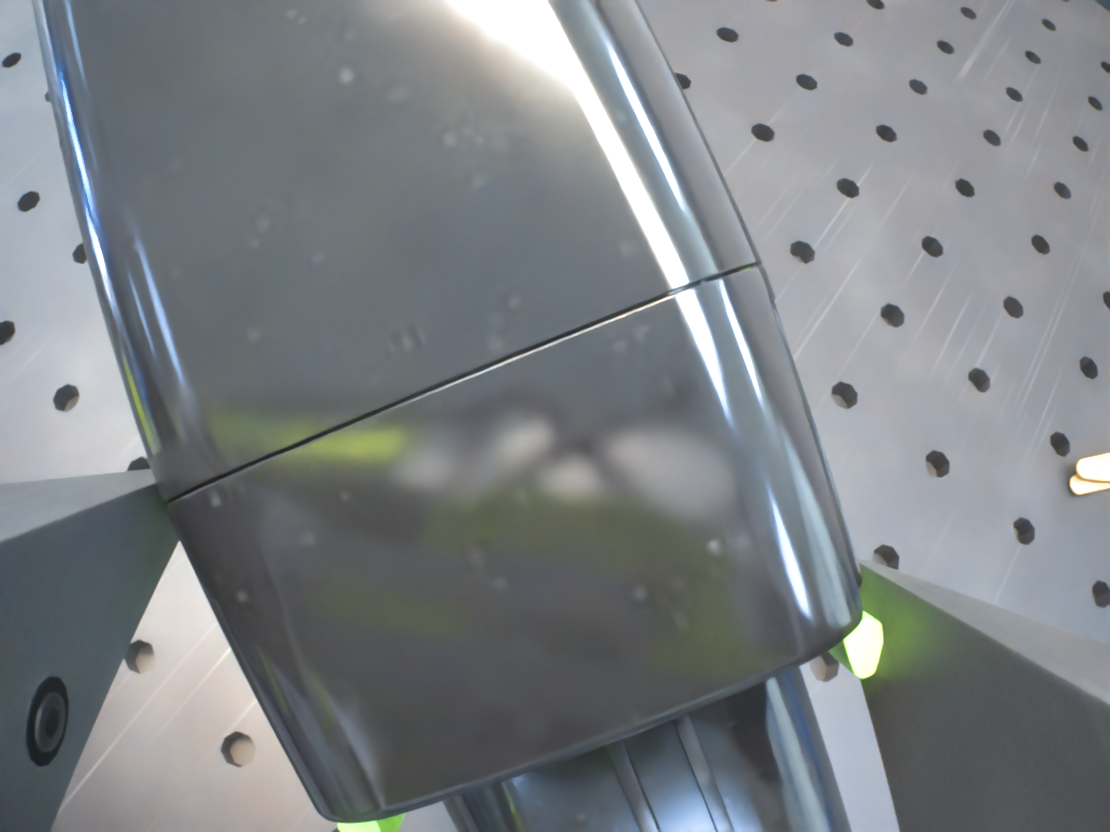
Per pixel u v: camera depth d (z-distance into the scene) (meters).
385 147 0.076
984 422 0.353
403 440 0.076
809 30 0.441
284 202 0.076
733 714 0.099
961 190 0.416
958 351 0.366
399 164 0.076
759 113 0.410
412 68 0.076
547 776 0.100
